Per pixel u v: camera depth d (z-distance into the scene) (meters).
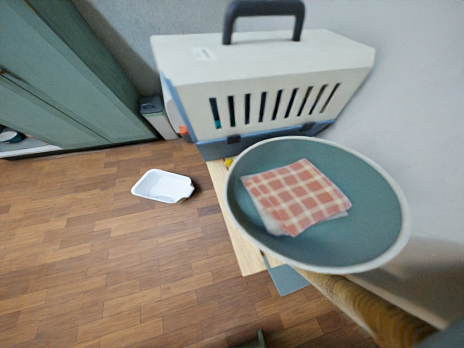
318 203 0.283
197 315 0.509
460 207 0.211
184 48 0.203
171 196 0.752
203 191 0.777
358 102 0.293
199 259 0.603
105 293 0.534
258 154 0.344
